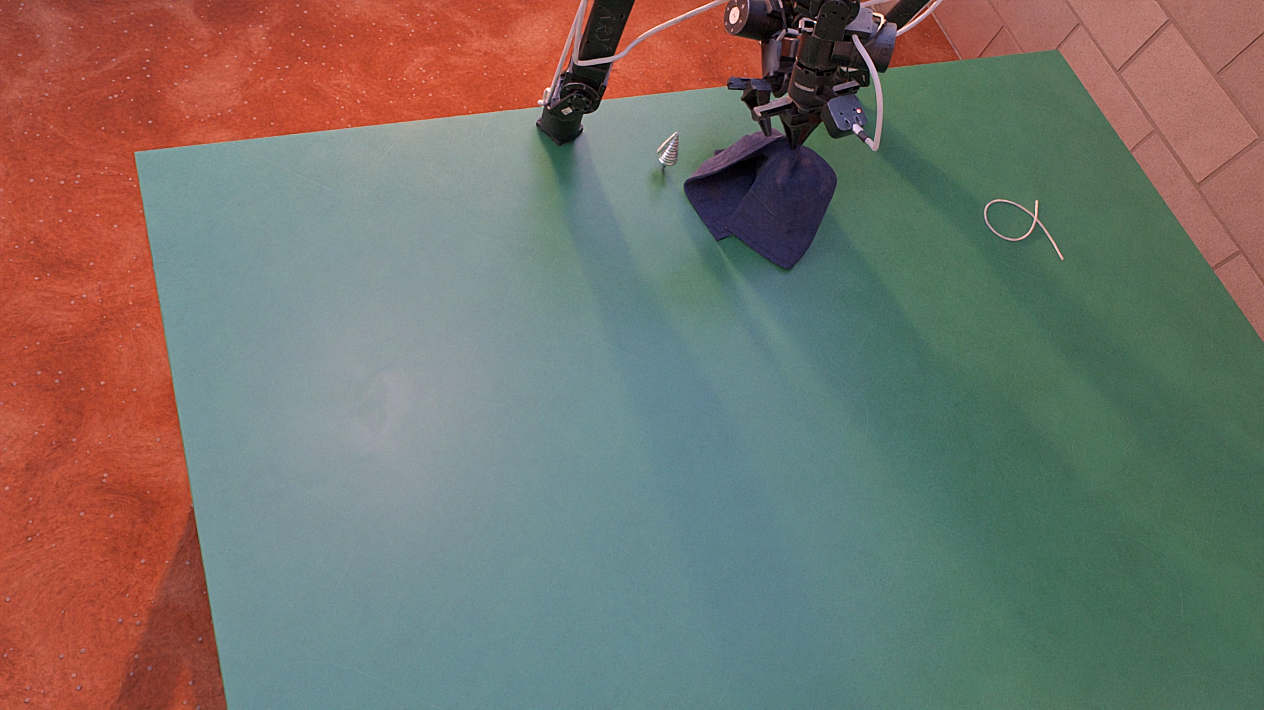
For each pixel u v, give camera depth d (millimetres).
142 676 1564
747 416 1193
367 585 977
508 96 2389
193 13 2266
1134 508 1275
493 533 1037
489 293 1186
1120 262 1508
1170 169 2323
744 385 1214
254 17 2307
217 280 1102
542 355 1161
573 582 1033
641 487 1108
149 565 1649
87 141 2026
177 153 1172
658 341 1214
